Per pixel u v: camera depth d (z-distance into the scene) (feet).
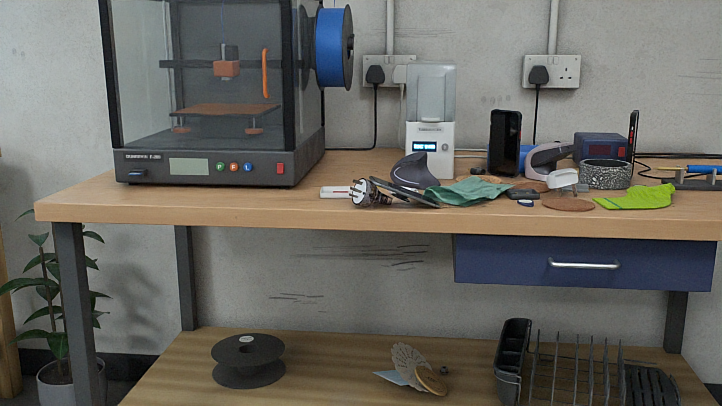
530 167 5.036
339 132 6.475
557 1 5.904
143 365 7.340
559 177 4.455
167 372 6.083
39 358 7.467
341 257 6.786
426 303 6.805
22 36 6.594
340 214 4.205
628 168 4.698
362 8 6.168
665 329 6.462
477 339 6.712
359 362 6.254
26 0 6.501
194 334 6.845
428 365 5.948
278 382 5.903
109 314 7.244
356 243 6.732
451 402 5.575
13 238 7.149
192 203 4.376
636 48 5.988
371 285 6.824
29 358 7.482
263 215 4.264
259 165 4.698
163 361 6.286
